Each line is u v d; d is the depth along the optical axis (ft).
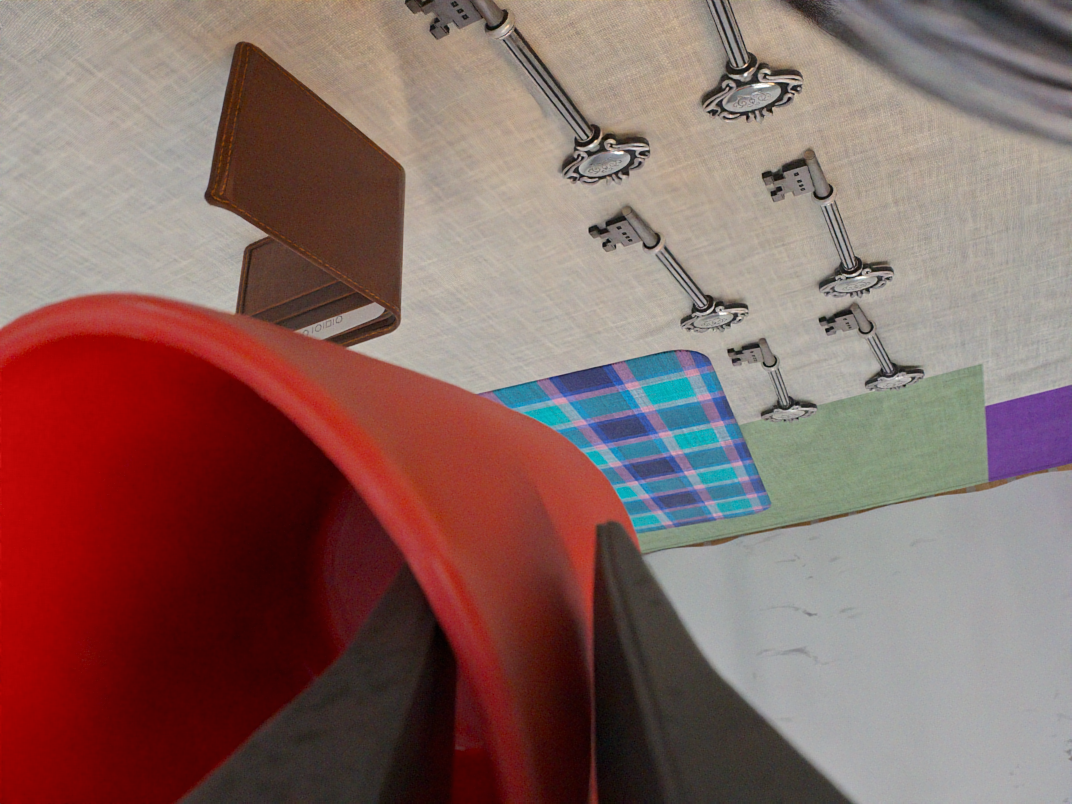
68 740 0.418
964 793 2.097
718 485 2.202
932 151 1.065
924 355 1.597
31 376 0.320
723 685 0.206
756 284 1.346
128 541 0.453
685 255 1.265
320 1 0.822
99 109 0.927
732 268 1.302
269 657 0.549
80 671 0.433
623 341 1.496
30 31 0.815
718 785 0.172
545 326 1.436
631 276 1.310
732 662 2.587
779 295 1.378
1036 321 1.491
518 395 1.660
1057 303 1.433
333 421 0.241
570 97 0.965
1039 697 2.126
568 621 0.293
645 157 1.030
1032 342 1.566
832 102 0.983
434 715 0.240
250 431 0.470
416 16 0.848
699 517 2.449
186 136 0.981
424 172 1.070
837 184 1.124
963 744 2.147
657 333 1.475
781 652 2.484
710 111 0.976
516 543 0.279
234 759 0.176
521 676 0.233
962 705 2.187
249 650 0.537
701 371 1.604
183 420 0.418
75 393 0.347
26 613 0.406
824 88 0.962
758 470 2.131
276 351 0.253
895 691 2.294
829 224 1.171
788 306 1.411
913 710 2.243
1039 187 1.135
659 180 1.106
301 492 0.563
